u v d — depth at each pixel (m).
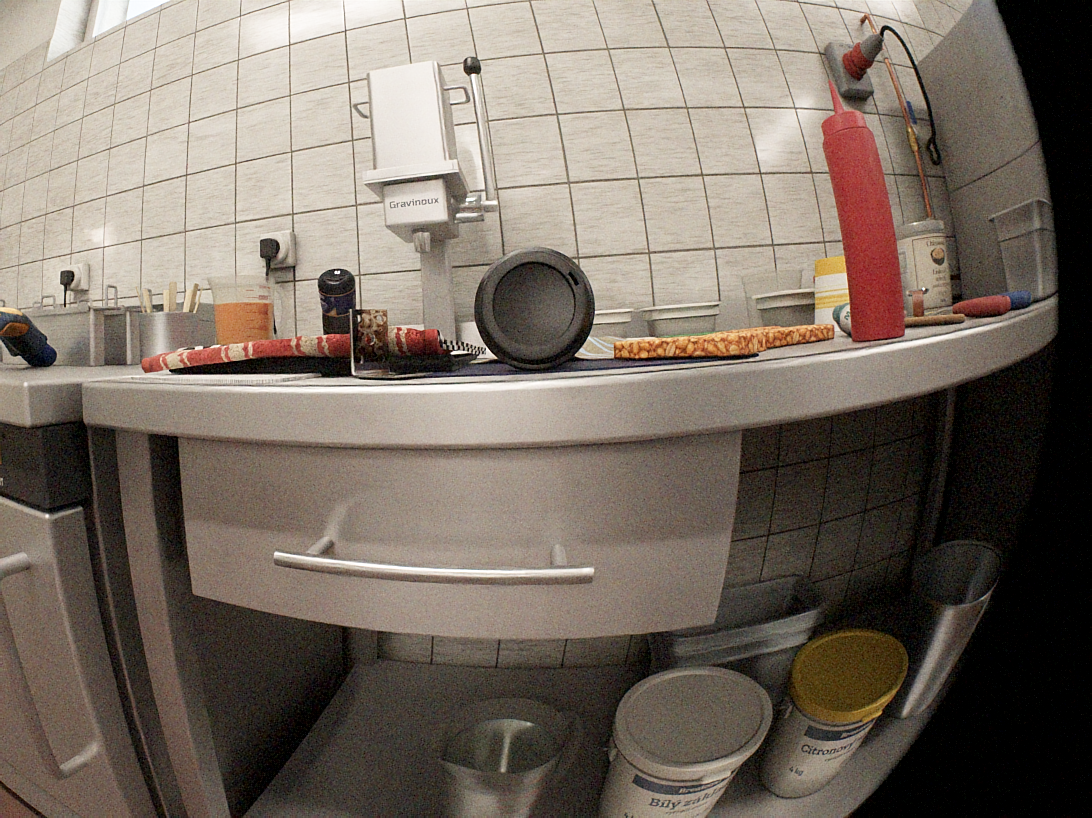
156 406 0.372
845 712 0.193
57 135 1.515
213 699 0.541
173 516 0.425
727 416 0.225
